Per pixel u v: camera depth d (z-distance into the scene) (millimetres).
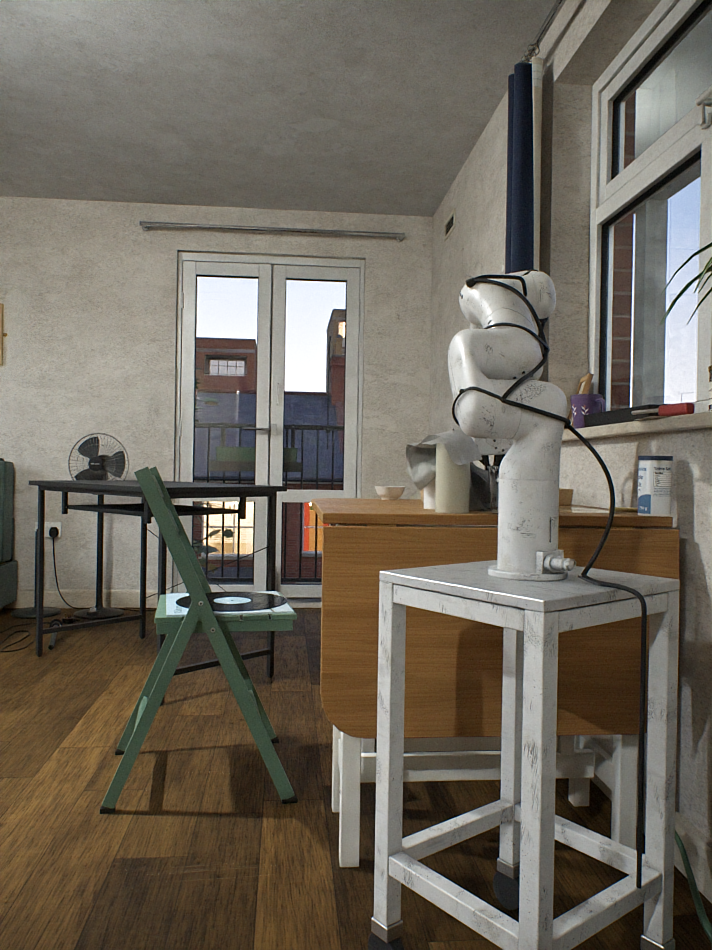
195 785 1953
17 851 1606
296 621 4045
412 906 1429
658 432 1708
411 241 4486
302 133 3401
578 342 2471
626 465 1886
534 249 2414
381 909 1223
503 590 1057
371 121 3272
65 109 3209
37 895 1444
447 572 1232
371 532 1501
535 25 2546
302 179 3945
